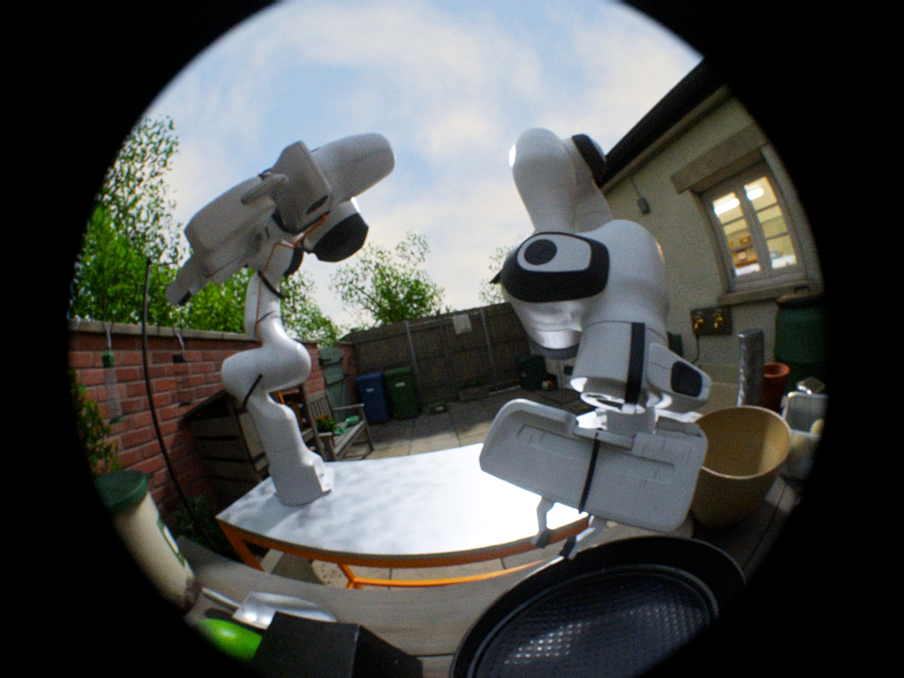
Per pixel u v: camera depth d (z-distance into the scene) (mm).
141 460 326
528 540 286
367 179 241
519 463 188
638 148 1088
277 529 322
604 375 155
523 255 216
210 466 780
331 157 192
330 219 291
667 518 96
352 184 229
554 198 303
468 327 4643
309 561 934
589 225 442
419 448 2826
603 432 149
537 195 310
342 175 210
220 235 98
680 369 126
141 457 333
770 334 503
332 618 128
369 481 560
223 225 98
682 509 91
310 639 51
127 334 378
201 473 745
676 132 694
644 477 126
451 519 372
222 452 795
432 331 4929
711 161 556
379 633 120
